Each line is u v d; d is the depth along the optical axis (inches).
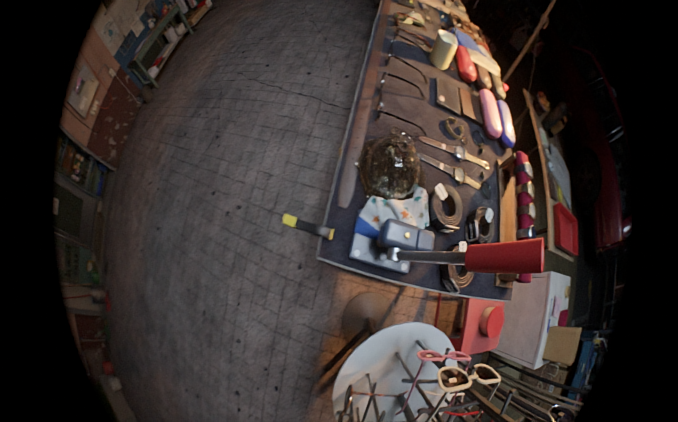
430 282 14.40
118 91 38.38
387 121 17.88
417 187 14.92
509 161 14.55
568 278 15.00
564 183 18.96
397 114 18.10
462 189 16.26
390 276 14.62
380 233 11.51
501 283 13.51
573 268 37.54
